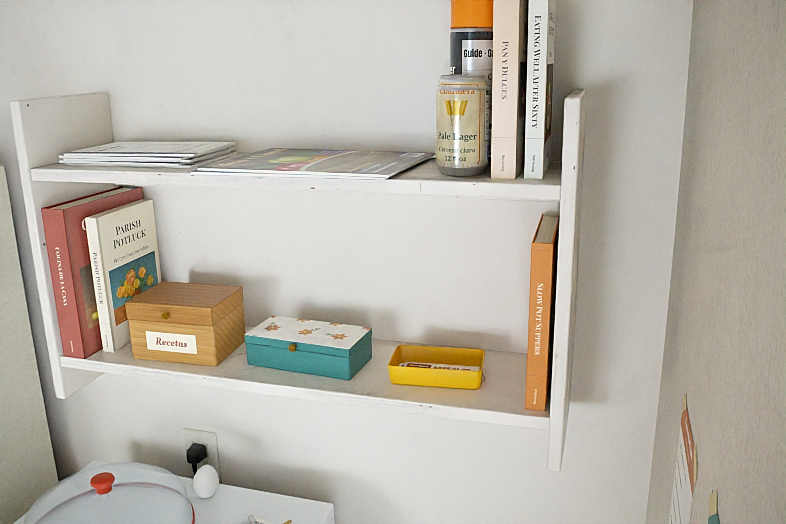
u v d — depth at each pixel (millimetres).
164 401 1335
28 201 1045
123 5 1139
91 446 1424
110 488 1072
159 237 1239
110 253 1106
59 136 1086
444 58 1016
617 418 1086
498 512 1191
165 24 1127
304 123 1104
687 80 932
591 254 1031
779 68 417
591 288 1044
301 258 1169
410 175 903
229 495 1190
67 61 1198
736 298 511
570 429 1113
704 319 659
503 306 1091
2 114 1267
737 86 556
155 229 1220
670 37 924
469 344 1124
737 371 489
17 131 1017
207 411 1311
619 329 1048
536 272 874
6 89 1250
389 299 1143
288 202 1148
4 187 1230
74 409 1410
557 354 870
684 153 922
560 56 970
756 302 444
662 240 997
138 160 1019
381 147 1079
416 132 1057
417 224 1095
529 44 821
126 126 1198
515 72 827
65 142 1100
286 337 1048
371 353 1087
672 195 977
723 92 625
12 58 1229
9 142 1279
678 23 917
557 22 959
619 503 1123
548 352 910
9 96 1252
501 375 1026
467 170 877
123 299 1145
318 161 974
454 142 867
